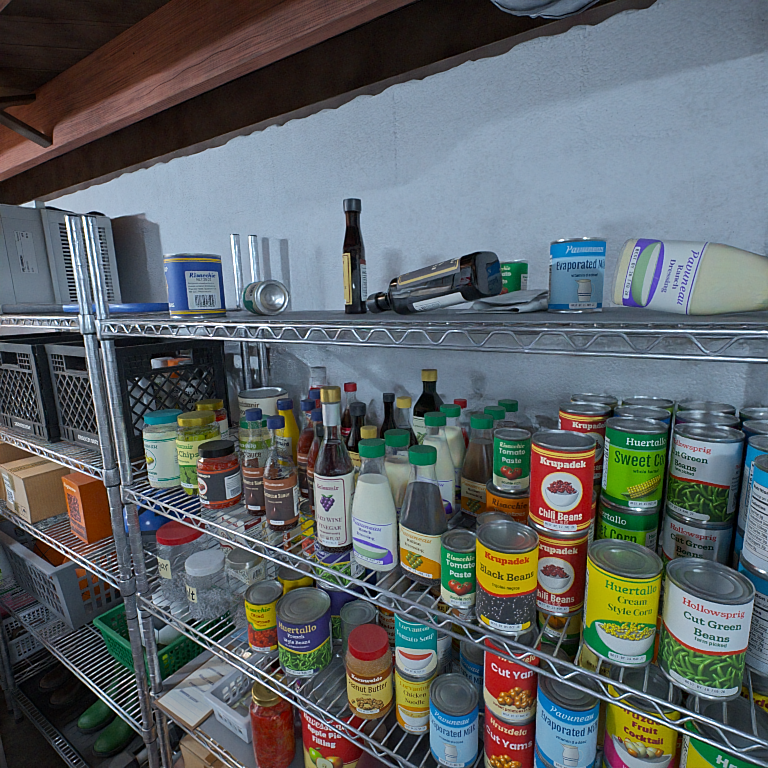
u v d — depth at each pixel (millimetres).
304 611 861
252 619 906
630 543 549
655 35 778
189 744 1196
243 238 1418
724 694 462
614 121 832
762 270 436
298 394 1405
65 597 1570
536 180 922
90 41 1243
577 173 879
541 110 895
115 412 1023
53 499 1507
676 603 475
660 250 487
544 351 473
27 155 1611
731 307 458
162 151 1748
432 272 658
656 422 648
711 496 575
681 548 604
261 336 1342
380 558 688
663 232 820
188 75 1091
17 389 1349
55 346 1218
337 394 712
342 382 1298
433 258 1076
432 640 715
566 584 581
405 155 1069
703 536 585
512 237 968
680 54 764
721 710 509
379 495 676
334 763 904
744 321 393
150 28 1137
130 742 1726
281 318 741
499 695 625
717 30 734
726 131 749
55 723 1814
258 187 1345
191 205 1528
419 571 660
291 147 1251
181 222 1572
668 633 488
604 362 912
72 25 1170
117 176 1768
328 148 1185
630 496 623
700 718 452
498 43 933
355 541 711
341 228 1206
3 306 1390
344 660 872
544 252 938
